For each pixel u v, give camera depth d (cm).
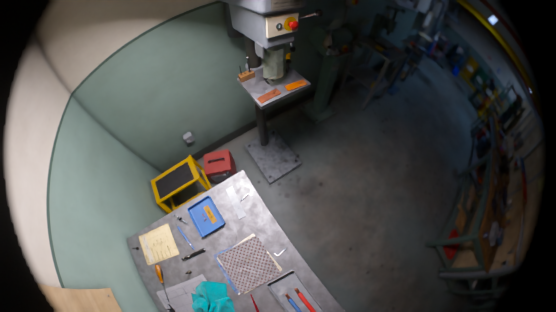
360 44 119.9
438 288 88.8
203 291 46.8
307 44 131.6
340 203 152.4
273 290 50.4
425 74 266.7
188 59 87.2
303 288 50.6
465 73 293.6
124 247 51.0
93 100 57.8
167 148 133.5
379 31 135.6
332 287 115.8
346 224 142.9
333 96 214.5
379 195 153.8
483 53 178.1
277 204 153.6
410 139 184.4
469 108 231.9
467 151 174.4
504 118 254.6
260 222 63.4
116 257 41.7
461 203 118.2
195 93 111.3
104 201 53.6
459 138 186.9
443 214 134.7
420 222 135.4
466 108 229.6
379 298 103.3
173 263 53.8
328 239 137.5
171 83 92.4
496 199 54.0
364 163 170.5
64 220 22.1
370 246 131.1
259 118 134.6
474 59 234.5
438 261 108.0
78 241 25.0
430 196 147.8
